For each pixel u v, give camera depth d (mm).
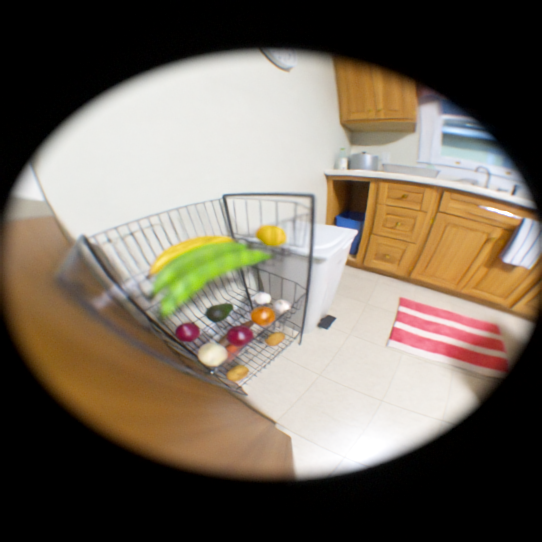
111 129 188
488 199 448
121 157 244
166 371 247
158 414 95
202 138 356
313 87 506
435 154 776
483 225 520
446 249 737
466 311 730
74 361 70
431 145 723
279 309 519
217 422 164
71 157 165
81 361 77
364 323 833
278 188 692
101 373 88
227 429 156
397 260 1005
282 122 518
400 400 406
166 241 433
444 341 596
